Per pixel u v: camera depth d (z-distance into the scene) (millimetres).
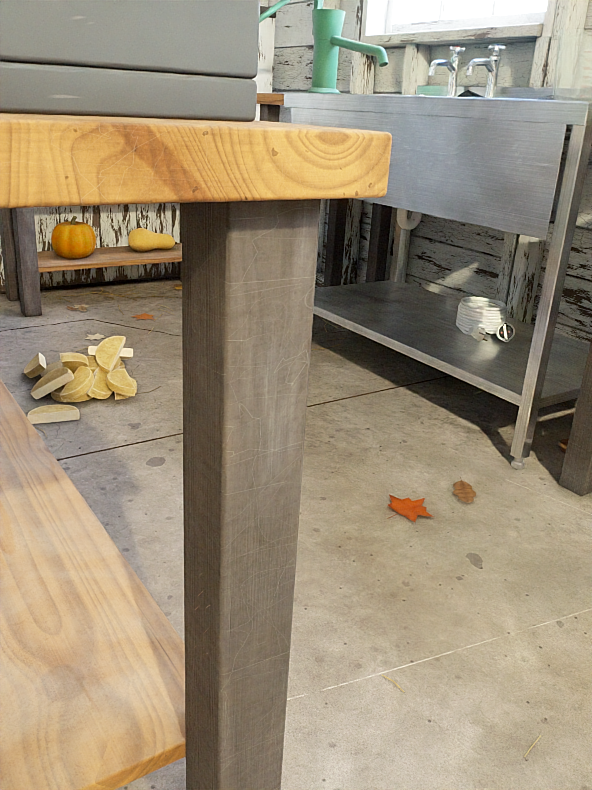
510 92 2336
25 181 326
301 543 1477
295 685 1111
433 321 2384
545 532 1563
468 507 1648
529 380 1756
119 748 659
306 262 468
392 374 2458
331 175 419
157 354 2523
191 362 506
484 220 1770
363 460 1842
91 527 999
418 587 1359
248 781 632
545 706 1094
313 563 1414
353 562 1424
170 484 1675
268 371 482
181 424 1988
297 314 479
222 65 461
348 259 3304
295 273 466
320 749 1000
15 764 636
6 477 1115
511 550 1491
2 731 669
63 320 2844
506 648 1212
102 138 339
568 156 1560
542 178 1607
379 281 2902
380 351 2687
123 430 1933
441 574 1401
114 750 657
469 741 1025
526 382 1765
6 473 1127
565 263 1640
